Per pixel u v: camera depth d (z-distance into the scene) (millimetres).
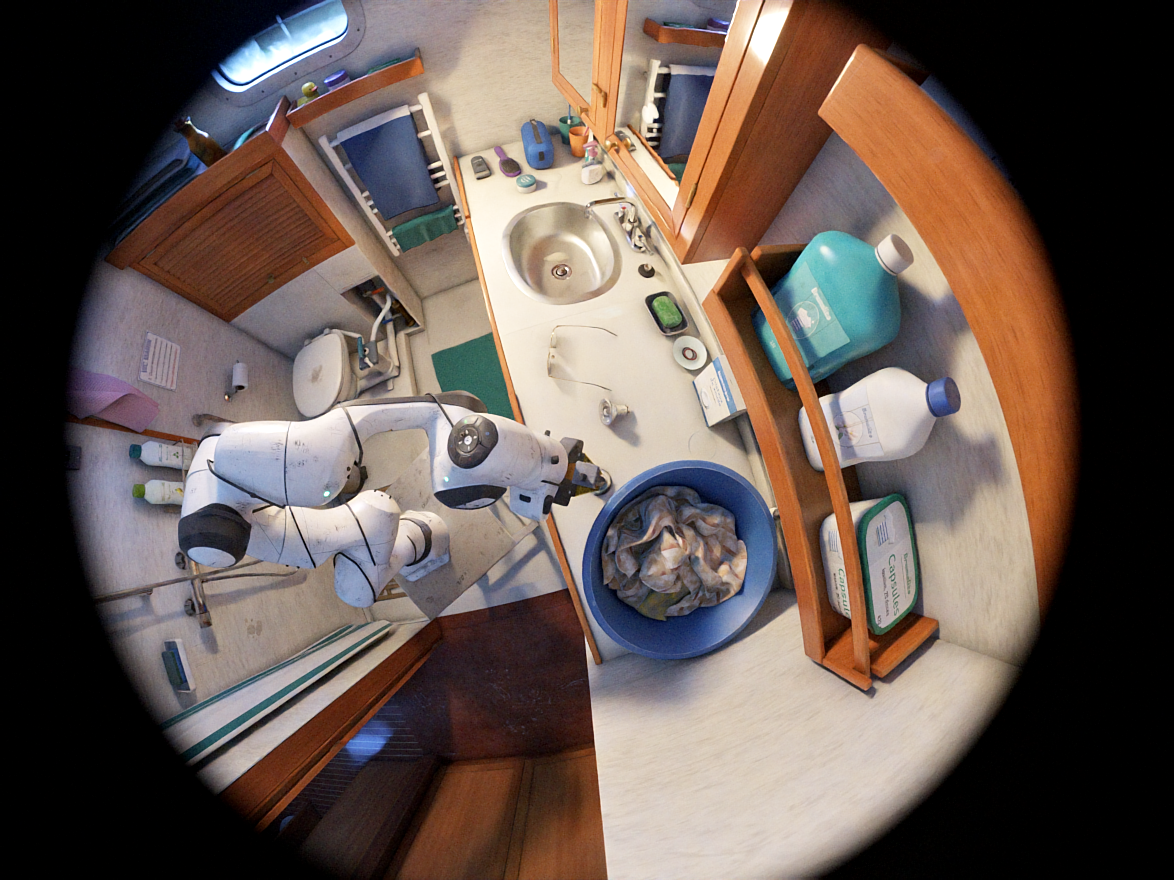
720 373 663
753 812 185
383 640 1184
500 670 1455
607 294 861
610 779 306
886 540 311
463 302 1788
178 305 672
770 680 401
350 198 947
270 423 315
